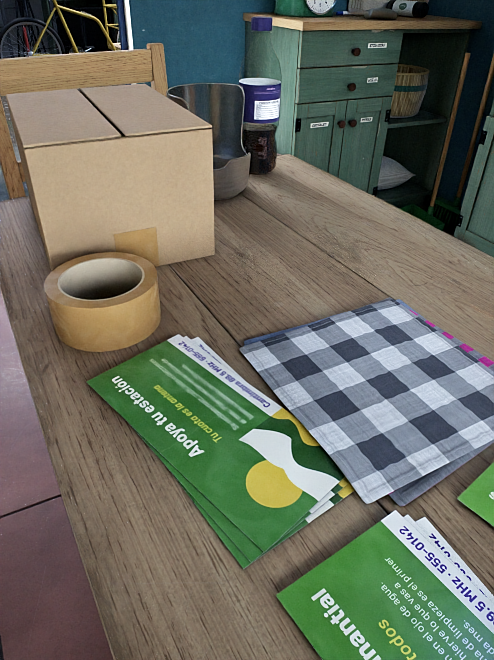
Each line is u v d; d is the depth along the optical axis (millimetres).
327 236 660
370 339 467
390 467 348
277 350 454
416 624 265
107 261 500
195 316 504
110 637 260
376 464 349
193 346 459
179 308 515
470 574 290
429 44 2365
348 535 311
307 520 318
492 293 552
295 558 298
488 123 1896
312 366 435
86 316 431
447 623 265
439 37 2305
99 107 580
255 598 279
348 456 353
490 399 407
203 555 299
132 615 269
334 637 259
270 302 527
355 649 255
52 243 514
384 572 289
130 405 396
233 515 318
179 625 266
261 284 557
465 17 2194
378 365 438
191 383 418
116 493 333
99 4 6299
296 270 584
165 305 519
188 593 280
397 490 335
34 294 531
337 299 535
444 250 635
